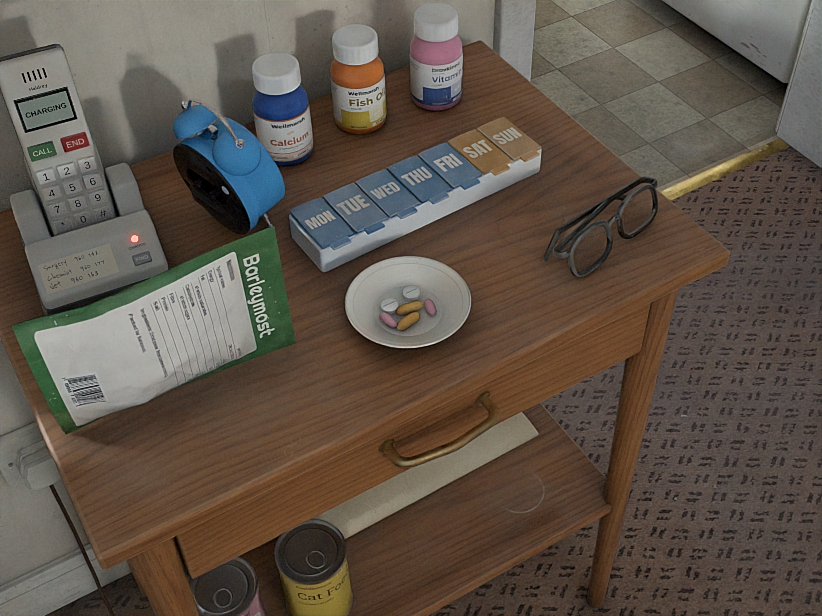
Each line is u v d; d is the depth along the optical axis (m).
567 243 0.890
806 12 2.007
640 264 0.907
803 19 2.019
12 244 0.941
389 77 1.106
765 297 1.782
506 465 1.256
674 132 2.094
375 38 0.981
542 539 1.187
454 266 0.910
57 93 0.833
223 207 0.915
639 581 1.425
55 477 1.216
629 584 1.422
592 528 1.483
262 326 0.820
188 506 0.749
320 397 0.814
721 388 1.650
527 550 1.178
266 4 1.005
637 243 0.925
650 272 0.901
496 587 1.423
